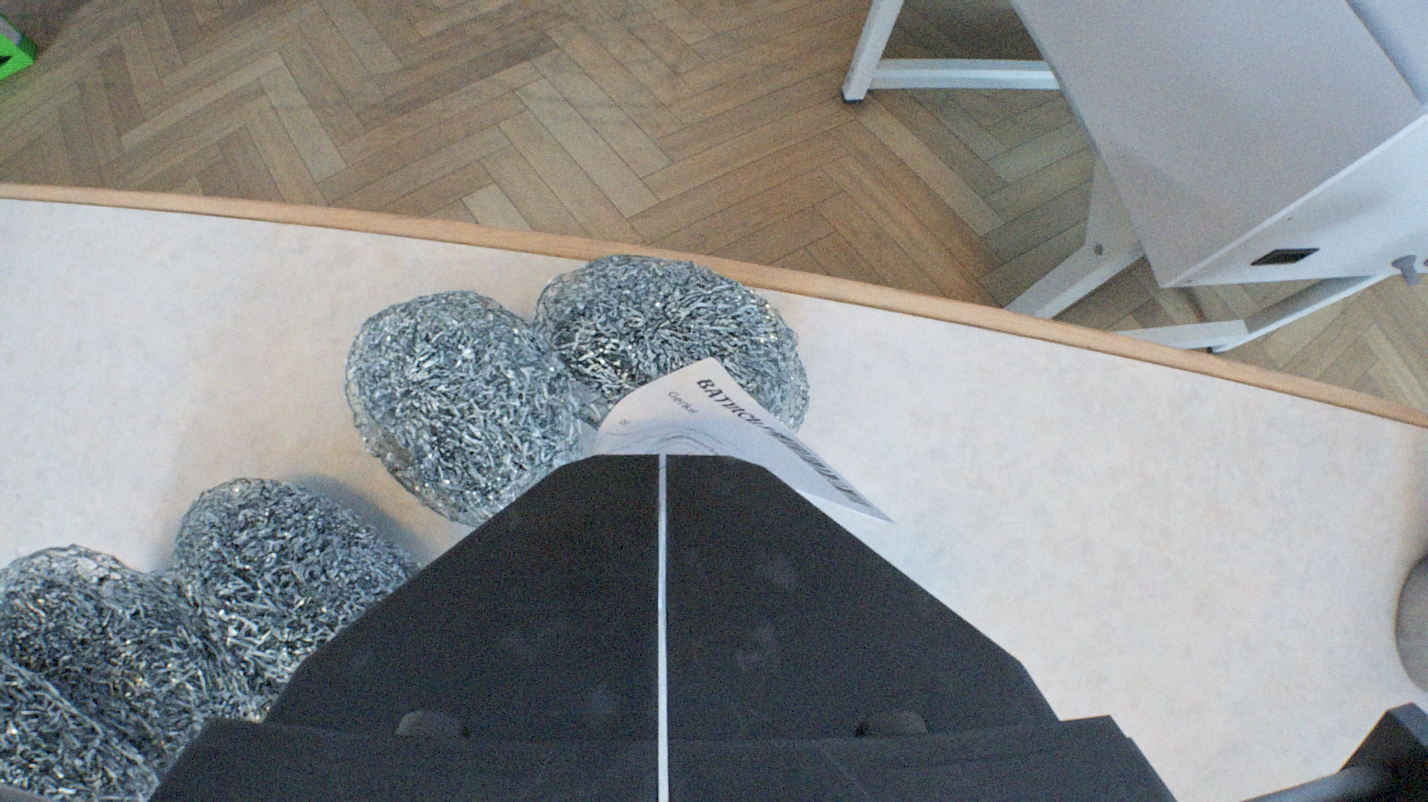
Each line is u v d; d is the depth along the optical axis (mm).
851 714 58
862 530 225
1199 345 1084
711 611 74
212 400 232
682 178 1235
